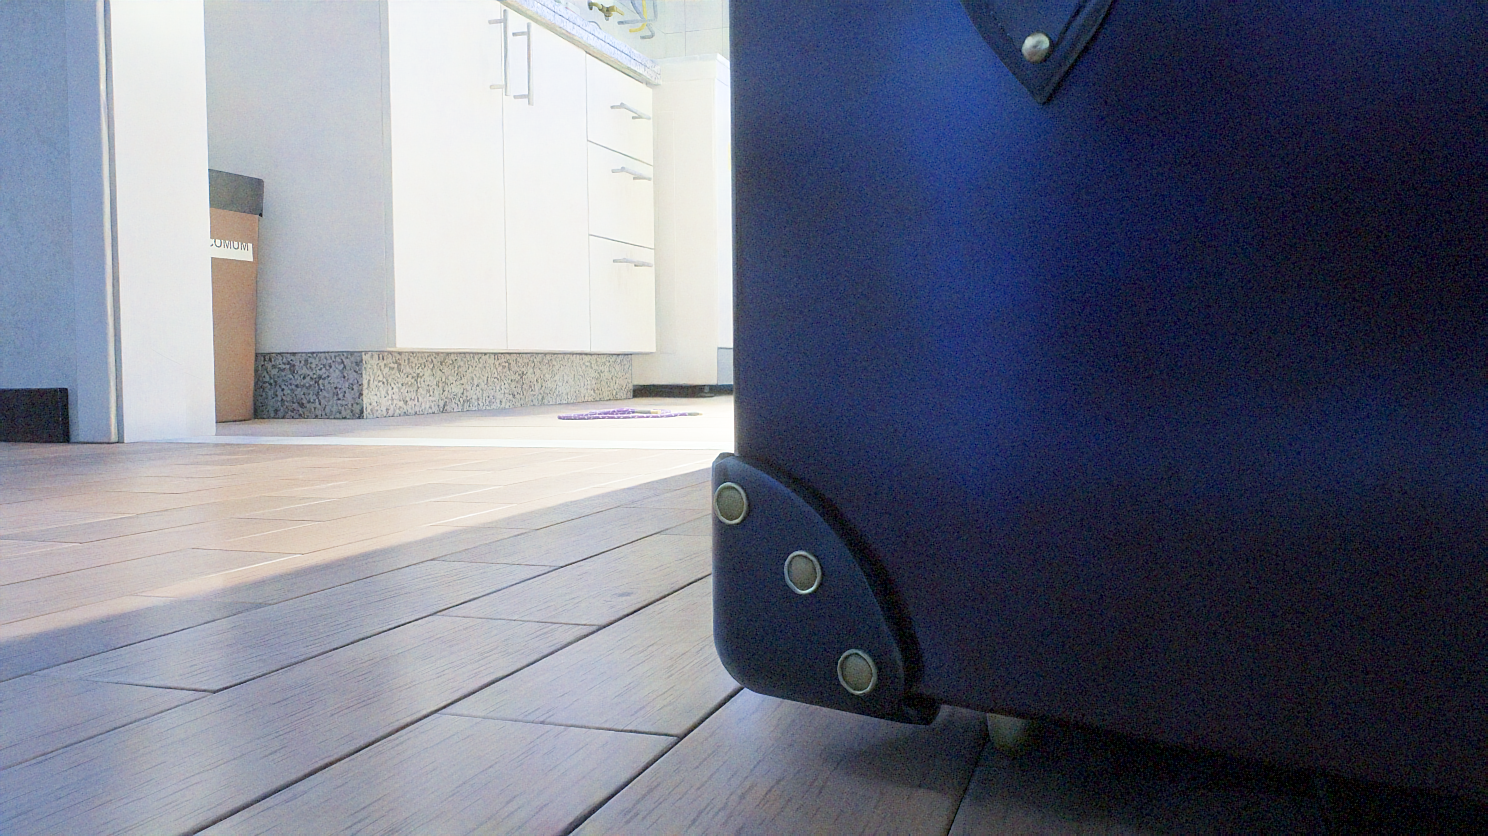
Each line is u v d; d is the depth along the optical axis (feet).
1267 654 0.676
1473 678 0.615
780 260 0.876
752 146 0.888
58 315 4.898
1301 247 0.657
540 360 8.793
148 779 0.857
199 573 1.720
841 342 0.846
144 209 4.905
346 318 6.799
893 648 0.808
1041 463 0.756
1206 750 0.706
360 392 6.793
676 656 1.200
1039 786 0.824
